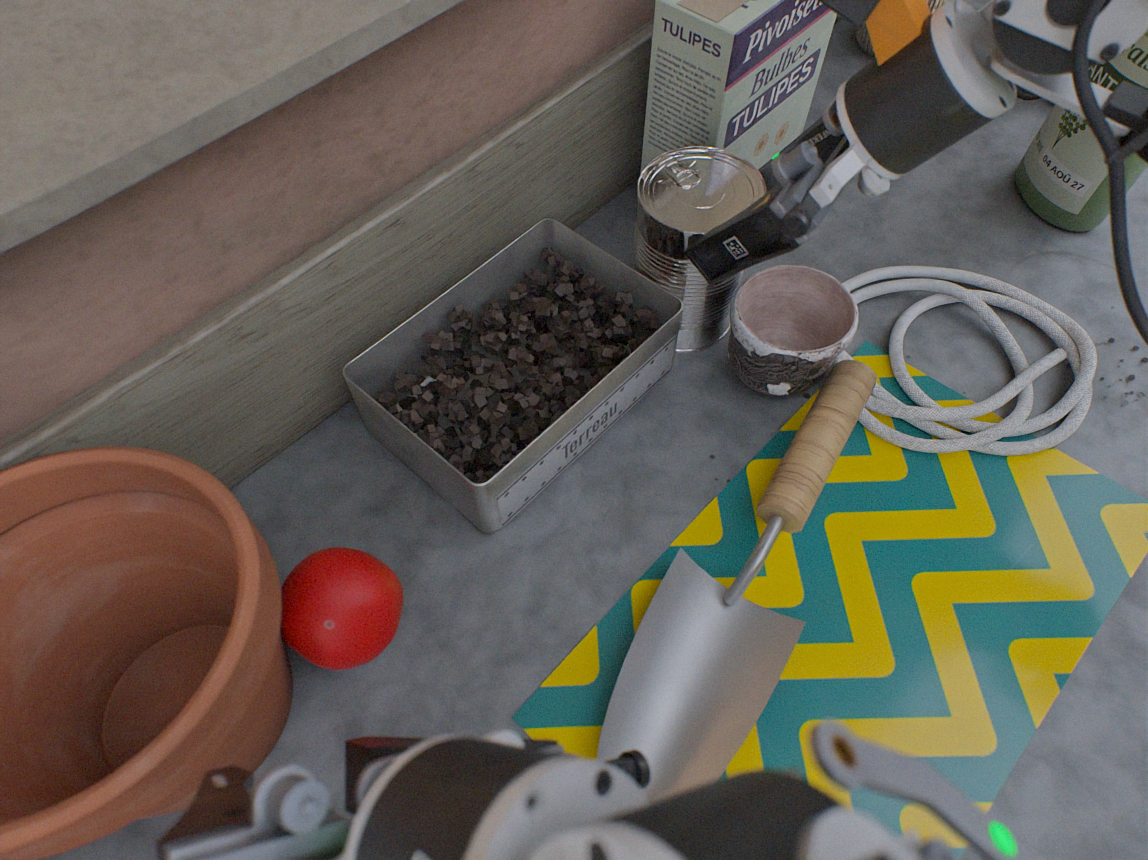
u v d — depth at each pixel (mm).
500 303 526
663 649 420
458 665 428
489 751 195
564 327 500
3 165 298
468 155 473
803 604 442
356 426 514
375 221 445
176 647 429
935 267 569
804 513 430
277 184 395
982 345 540
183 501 359
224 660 289
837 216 611
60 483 346
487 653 431
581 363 504
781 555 458
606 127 560
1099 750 402
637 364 477
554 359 485
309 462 499
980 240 593
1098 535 462
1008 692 415
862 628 434
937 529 465
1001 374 527
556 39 484
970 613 438
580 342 489
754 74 500
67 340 362
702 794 147
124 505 361
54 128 308
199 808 223
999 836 168
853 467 489
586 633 436
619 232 607
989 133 658
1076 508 471
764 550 425
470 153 474
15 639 365
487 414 458
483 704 417
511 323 505
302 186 406
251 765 387
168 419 418
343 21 348
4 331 339
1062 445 497
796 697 415
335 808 392
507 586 452
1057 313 539
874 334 547
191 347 401
